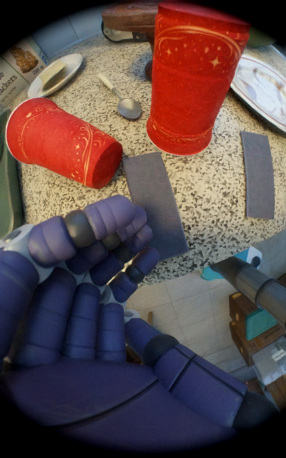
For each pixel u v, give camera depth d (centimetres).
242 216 11.8
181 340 112.6
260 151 10.2
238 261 56.0
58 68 8.9
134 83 11.1
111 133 12.1
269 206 10.6
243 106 10.3
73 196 13.0
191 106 5.8
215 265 73.5
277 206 11.3
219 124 11.0
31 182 13.4
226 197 11.8
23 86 11.5
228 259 63.3
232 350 110.2
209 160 11.6
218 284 103.9
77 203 13.1
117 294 6.4
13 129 5.5
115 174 12.5
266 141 9.8
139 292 110.0
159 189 11.7
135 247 6.6
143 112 11.6
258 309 69.8
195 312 108.0
